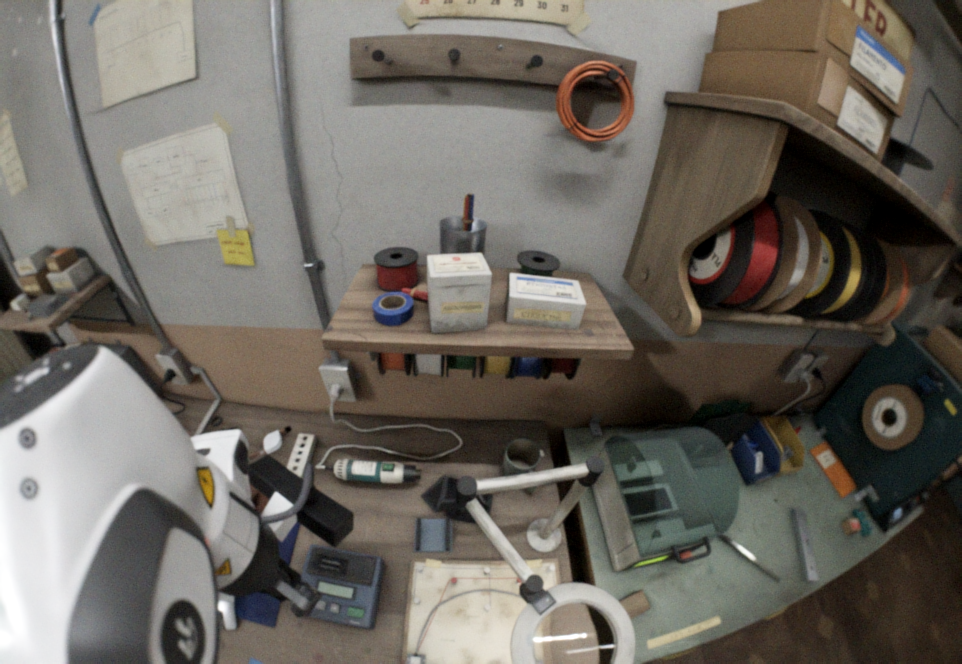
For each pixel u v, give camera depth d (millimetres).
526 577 319
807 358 704
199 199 468
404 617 477
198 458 151
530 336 430
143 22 249
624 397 829
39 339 681
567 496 480
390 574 540
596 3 309
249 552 171
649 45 339
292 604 213
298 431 784
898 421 485
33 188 364
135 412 103
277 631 417
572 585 332
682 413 894
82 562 53
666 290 446
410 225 532
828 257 361
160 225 489
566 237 547
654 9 302
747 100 235
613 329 453
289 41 331
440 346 412
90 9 194
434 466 744
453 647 433
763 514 632
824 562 483
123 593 57
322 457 734
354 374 759
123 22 236
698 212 362
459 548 594
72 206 422
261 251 549
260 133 414
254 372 759
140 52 280
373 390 796
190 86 344
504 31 343
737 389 835
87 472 70
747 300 381
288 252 554
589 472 409
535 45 342
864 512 554
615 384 793
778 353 741
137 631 52
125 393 100
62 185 386
